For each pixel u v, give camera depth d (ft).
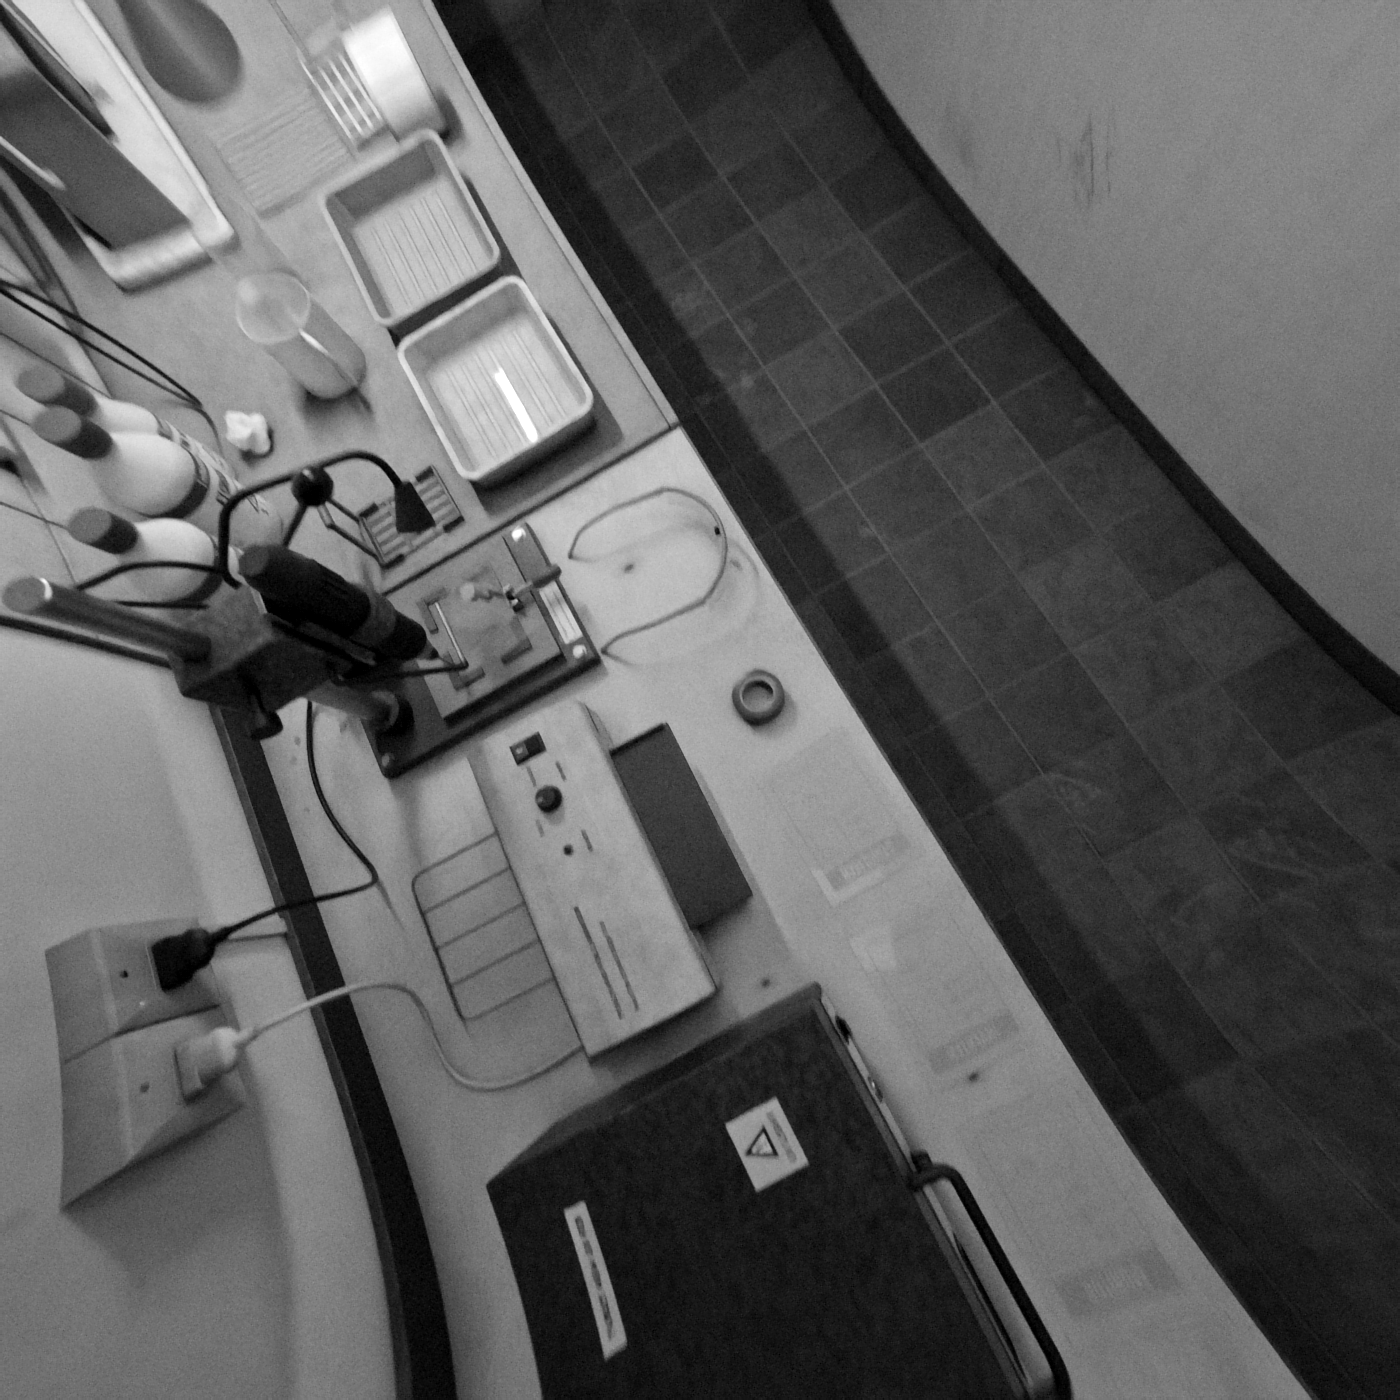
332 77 3.600
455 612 2.778
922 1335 1.705
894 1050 2.299
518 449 2.828
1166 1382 2.062
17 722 2.151
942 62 5.670
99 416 2.781
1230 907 4.826
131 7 3.562
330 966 2.622
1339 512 4.486
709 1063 1.901
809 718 2.573
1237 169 4.159
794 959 2.407
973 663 5.450
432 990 2.589
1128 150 4.595
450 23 7.284
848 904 2.416
